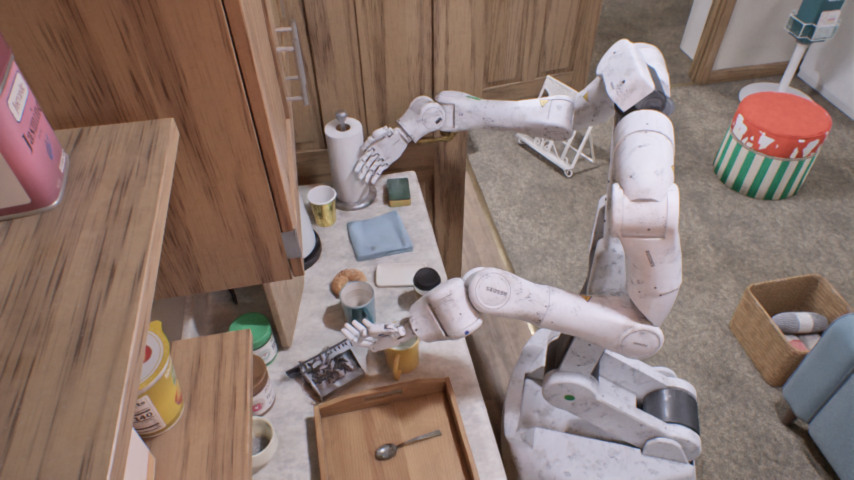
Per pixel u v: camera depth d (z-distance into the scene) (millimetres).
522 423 1918
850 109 3639
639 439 1762
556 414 1940
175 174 727
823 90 3811
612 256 1290
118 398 350
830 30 3348
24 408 346
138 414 629
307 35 1649
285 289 1342
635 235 1006
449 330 1087
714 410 2279
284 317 1334
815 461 2139
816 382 1964
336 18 1619
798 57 3529
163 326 1197
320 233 1665
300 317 1459
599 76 1337
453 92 1658
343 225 1688
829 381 1913
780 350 2245
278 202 790
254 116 697
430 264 1579
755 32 3749
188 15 603
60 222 456
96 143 527
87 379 359
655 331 1104
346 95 1785
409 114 1630
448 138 1885
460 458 1196
